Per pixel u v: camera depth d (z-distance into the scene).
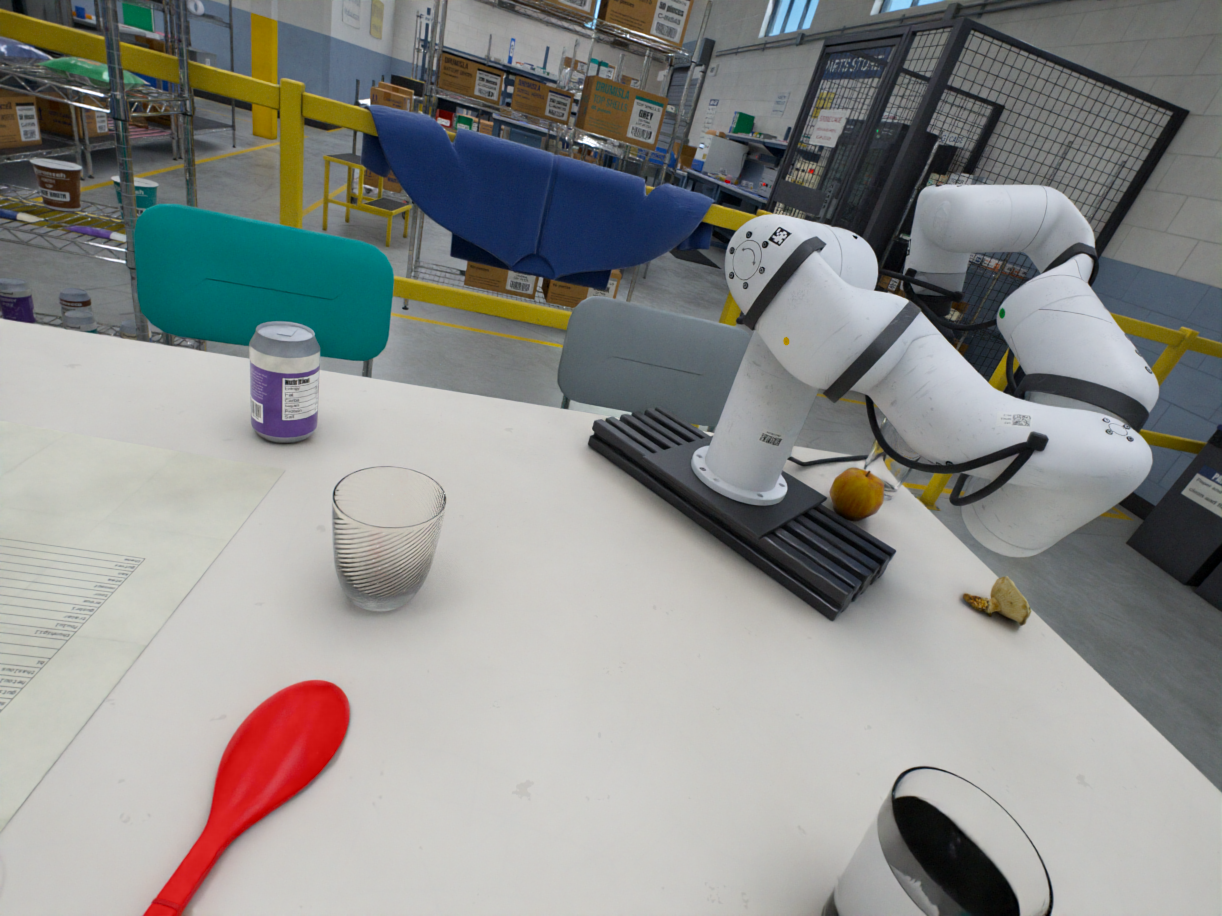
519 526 0.645
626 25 2.896
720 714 0.496
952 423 0.511
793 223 0.571
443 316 3.320
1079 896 0.436
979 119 4.919
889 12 6.280
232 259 1.056
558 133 5.928
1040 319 0.592
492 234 1.857
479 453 0.752
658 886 0.369
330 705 0.399
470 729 0.427
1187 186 3.402
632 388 1.287
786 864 0.401
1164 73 3.604
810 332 0.533
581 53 13.947
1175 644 2.271
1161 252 3.482
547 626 0.531
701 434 0.879
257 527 0.544
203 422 0.660
